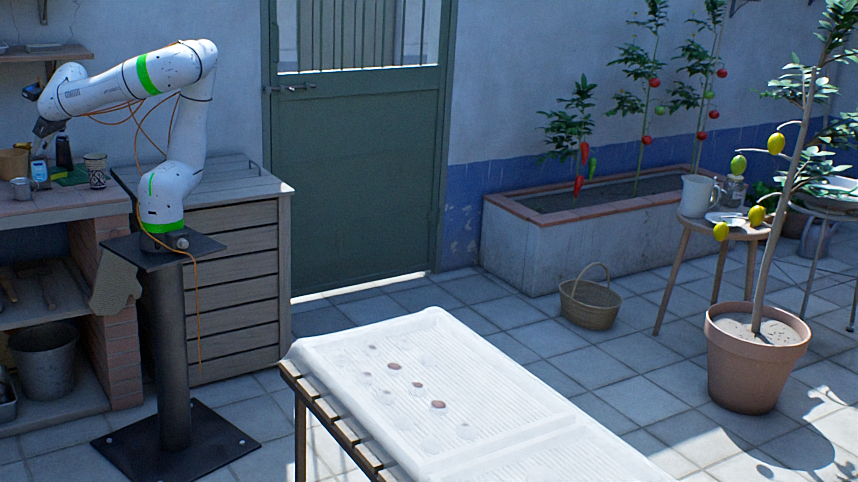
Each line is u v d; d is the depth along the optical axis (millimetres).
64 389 3234
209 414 3232
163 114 3506
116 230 2993
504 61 4360
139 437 3075
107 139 3419
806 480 3071
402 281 4490
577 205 4633
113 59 3326
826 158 6151
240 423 3209
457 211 4534
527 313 4213
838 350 4025
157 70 2493
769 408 3456
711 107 5366
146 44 3374
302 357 2131
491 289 4456
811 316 4359
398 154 4213
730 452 3205
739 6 5104
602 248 4535
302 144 3913
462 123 4351
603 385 3609
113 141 3434
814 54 5752
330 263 4223
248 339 3459
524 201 4645
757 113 5639
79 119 3335
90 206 2902
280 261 3401
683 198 3808
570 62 4604
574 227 4362
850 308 4476
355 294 4311
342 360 2083
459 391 1985
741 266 4939
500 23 4265
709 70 4801
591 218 4409
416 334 2217
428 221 4468
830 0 3061
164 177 2646
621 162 5093
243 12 3540
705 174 5183
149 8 3334
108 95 2564
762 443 3273
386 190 4255
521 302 4328
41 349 3322
